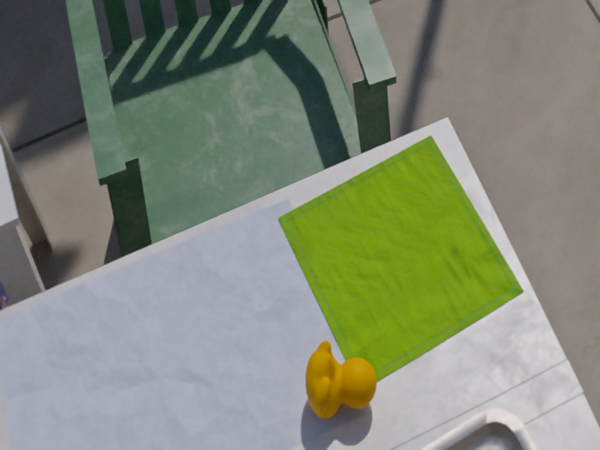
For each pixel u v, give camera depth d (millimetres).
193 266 1482
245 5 2119
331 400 1308
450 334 1402
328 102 1974
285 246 1491
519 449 1294
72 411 1373
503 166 2454
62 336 1434
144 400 1377
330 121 1951
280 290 1454
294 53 2043
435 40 2670
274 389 1376
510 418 1310
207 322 1434
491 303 1423
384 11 2732
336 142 1924
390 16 2721
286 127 1949
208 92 2004
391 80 1731
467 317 1414
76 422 1364
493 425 1312
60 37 2756
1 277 1705
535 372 1366
